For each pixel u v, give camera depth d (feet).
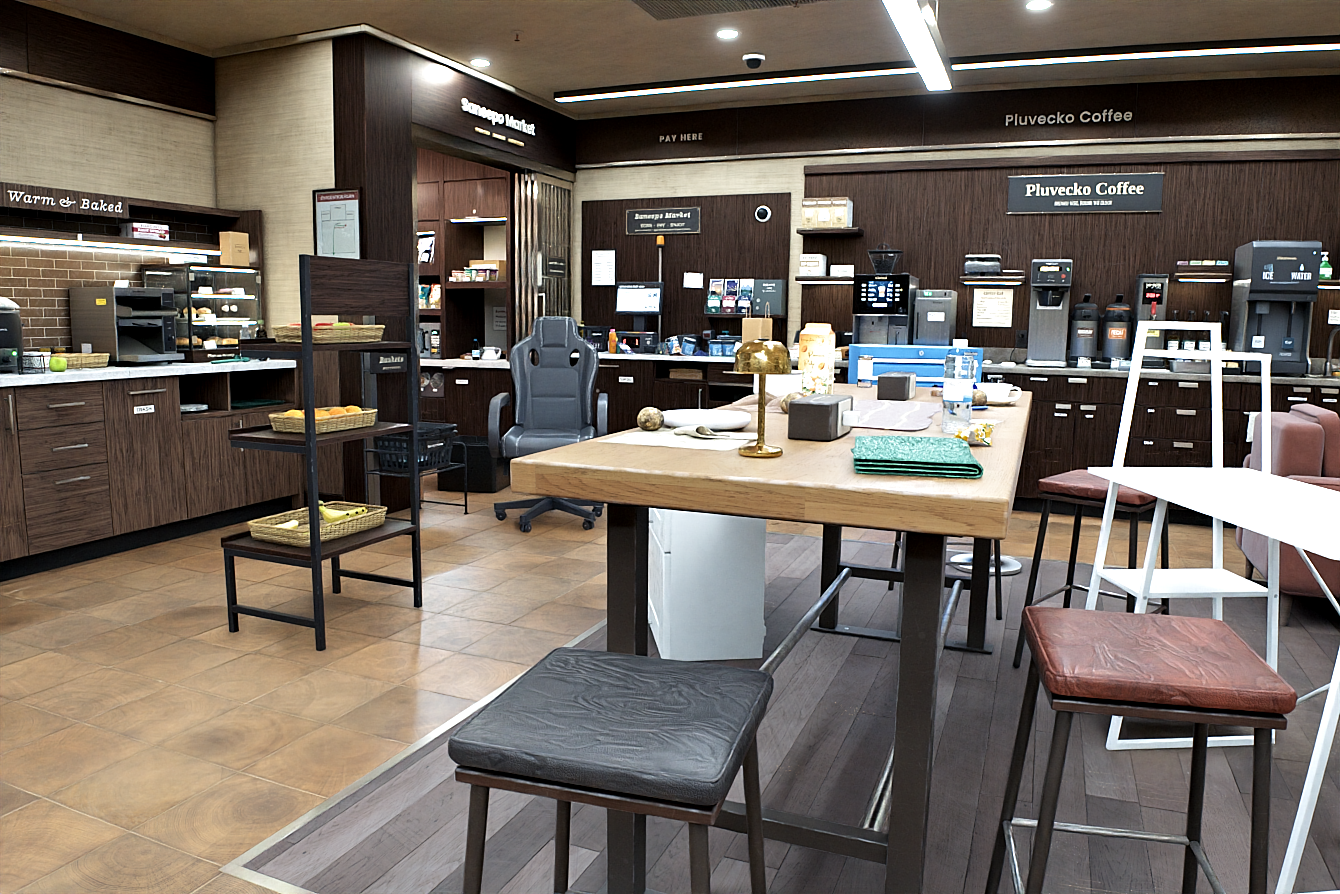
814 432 5.954
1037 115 19.181
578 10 15.266
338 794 7.176
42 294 14.667
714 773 3.358
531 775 3.508
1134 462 17.420
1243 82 17.612
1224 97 17.780
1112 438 17.522
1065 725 4.403
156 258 16.638
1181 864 6.286
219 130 17.585
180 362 16.183
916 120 20.147
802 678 9.749
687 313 22.837
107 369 14.100
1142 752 8.014
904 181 20.418
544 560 14.395
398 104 16.999
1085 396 17.618
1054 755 4.427
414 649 10.433
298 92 16.716
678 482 4.683
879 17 15.363
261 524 10.678
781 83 19.925
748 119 21.600
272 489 17.057
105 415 13.775
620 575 5.516
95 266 15.515
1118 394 17.383
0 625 10.805
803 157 21.289
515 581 13.222
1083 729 8.501
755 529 10.097
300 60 16.611
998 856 5.621
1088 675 4.313
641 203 22.939
